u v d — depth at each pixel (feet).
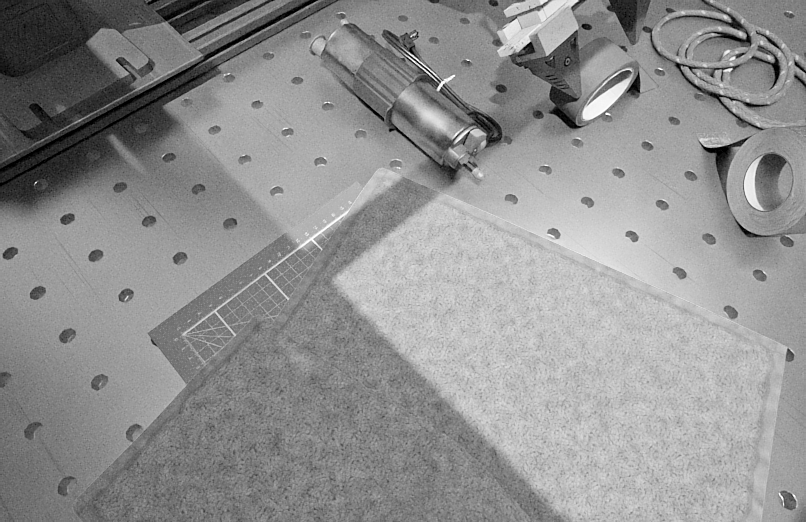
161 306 1.295
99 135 1.547
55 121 1.396
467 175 1.525
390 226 1.407
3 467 1.106
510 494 1.100
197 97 1.634
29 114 1.381
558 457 1.139
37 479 1.098
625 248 1.427
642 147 1.644
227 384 1.164
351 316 1.279
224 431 1.115
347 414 1.137
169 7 1.709
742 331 1.307
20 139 1.380
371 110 1.633
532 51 1.303
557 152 1.580
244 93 1.649
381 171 1.503
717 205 1.509
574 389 1.212
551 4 1.282
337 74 1.569
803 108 1.712
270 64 1.716
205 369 1.191
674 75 1.765
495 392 1.203
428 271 1.346
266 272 1.342
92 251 1.364
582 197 1.503
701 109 1.693
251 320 1.244
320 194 1.473
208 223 1.415
